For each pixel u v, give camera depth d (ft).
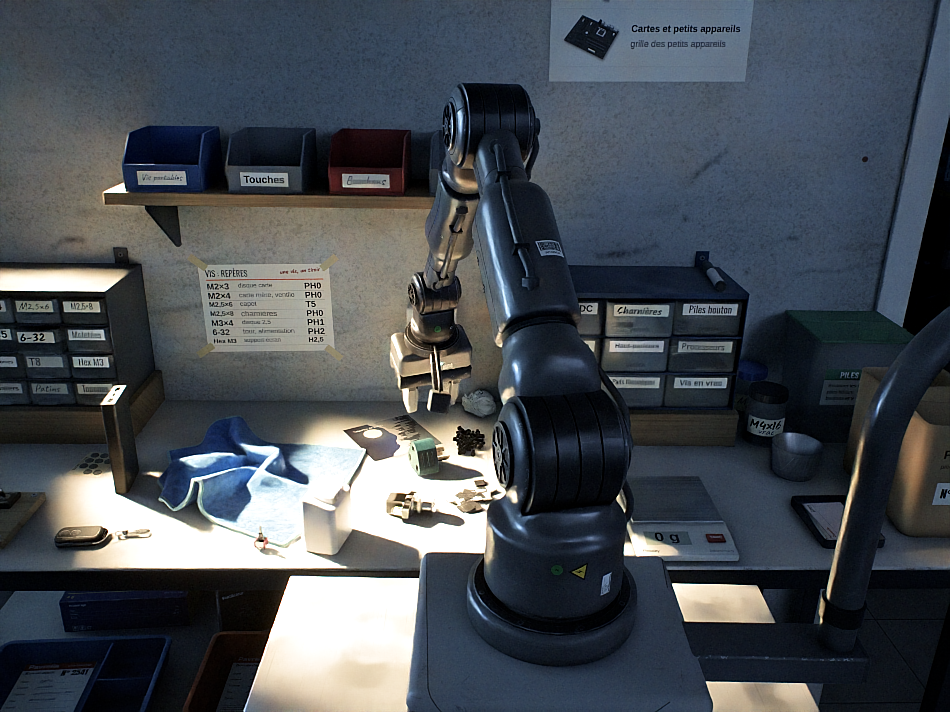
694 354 4.333
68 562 3.218
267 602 4.421
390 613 2.950
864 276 4.496
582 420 1.829
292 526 3.452
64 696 3.983
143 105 4.062
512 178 2.173
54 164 4.153
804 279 4.492
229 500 3.633
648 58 4.041
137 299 4.287
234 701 3.974
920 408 3.533
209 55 3.987
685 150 4.219
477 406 4.470
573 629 1.907
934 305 12.023
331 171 3.746
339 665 2.705
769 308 4.548
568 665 1.910
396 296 4.460
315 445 4.122
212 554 3.284
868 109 4.170
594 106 4.126
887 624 7.354
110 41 3.951
